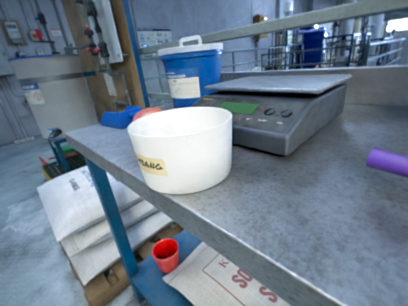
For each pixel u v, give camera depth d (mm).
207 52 664
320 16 674
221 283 687
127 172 359
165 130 380
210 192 279
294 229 208
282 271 173
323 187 265
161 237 1159
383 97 557
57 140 1728
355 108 566
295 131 330
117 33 1451
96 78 1997
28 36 3337
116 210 758
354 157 326
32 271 1147
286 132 324
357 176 279
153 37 4750
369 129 423
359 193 248
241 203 252
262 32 821
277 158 348
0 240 1395
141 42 4584
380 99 563
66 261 1185
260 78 576
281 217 225
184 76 690
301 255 181
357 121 472
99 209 900
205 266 760
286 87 396
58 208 882
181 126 388
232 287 667
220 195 271
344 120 487
